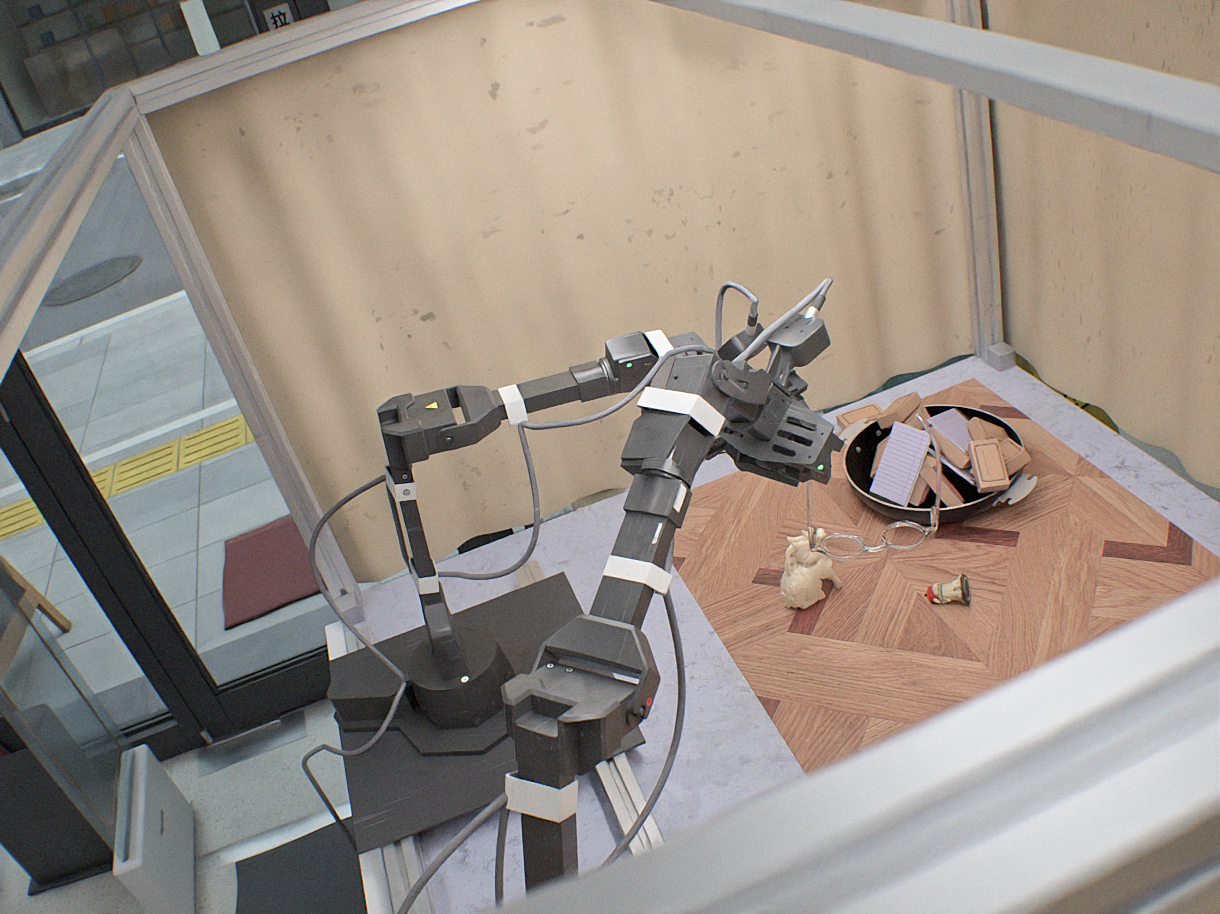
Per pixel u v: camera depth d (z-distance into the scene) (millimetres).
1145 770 158
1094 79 383
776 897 166
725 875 163
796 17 580
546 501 1799
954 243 1793
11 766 2194
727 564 1590
